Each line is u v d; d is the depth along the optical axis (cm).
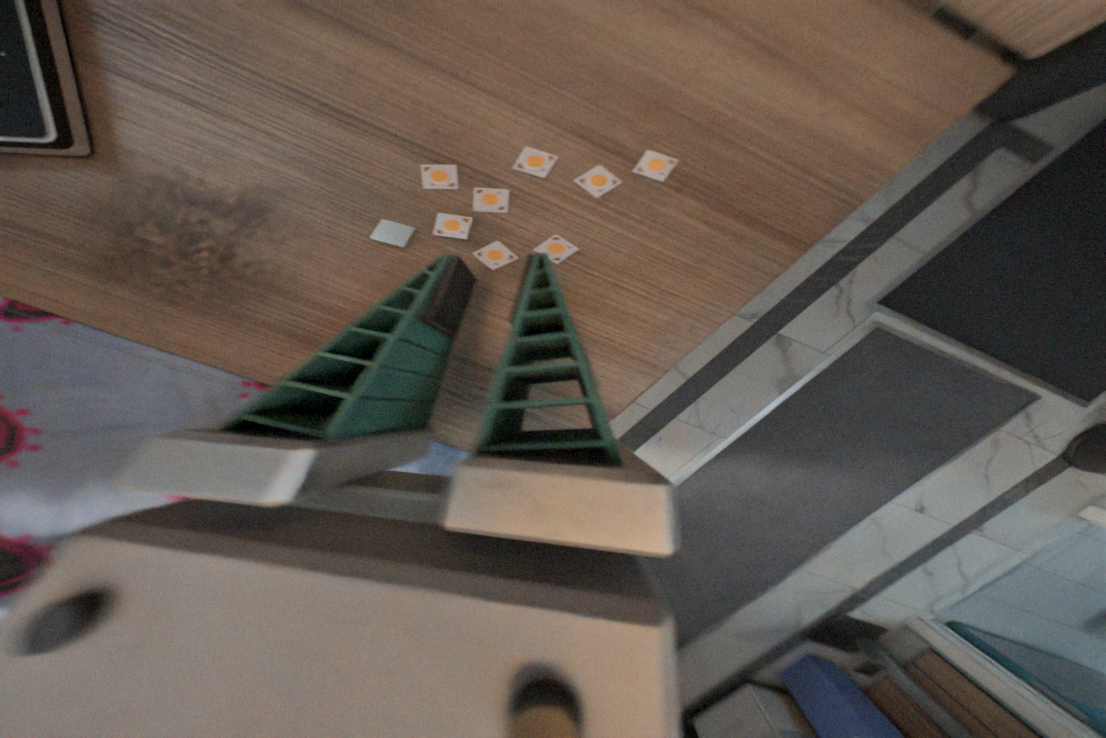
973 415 93.7
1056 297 86.0
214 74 9.3
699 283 11.1
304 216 10.2
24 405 11.2
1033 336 88.5
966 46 9.7
